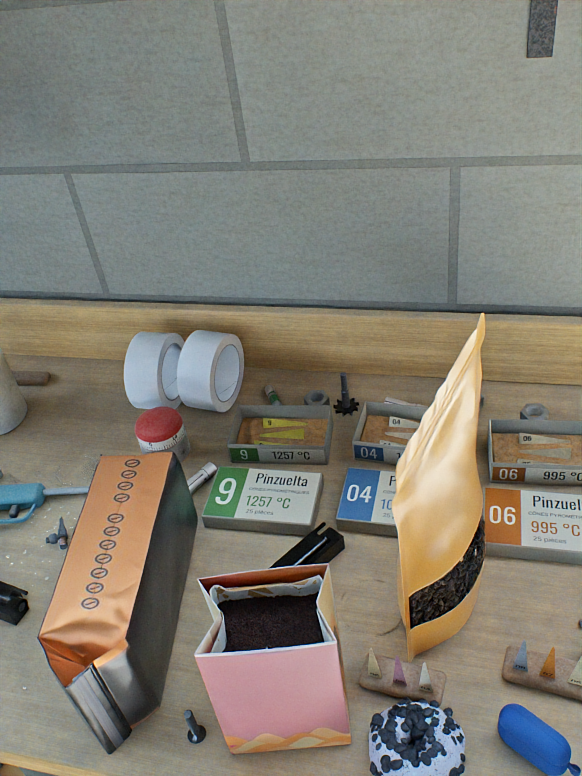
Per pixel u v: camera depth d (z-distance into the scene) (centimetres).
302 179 91.6
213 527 88.8
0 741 72.5
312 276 100.7
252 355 109.0
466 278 95.2
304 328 103.3
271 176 92.4
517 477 86.9
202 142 91.6
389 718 65.9
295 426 98.0
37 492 94.3
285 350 106.8
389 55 79.7
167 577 75.6
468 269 94.3
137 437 95.2
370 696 70.9
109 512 74.6
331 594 64.4
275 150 90.0
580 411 95.2
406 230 92.8
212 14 81.3
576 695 67.5
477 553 71.6
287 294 103.7
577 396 97.3
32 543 90.8
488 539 80.0
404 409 95.8
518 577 78.4
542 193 85.5
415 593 67.0
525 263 91.9
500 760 65.1
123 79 88.7
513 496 83.9
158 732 71.0
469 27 76.0
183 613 80.5
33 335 117.4
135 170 96.5
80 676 62.0
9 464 102.0
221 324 106.5
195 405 101.0
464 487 67.4
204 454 98.4
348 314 100.4
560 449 87.8
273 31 80.9
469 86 79.8
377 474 89.0
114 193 99.6
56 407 109.9
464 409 64.9
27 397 112.6
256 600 64.5
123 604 66.7
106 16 84.2
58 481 98.2
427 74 80.0
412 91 81.5
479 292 96.1
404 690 69.6
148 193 98.3
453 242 92.3
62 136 95.8
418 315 98.2
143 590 68.4
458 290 96.7
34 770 80.8
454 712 68.7
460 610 71.6
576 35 74.1
